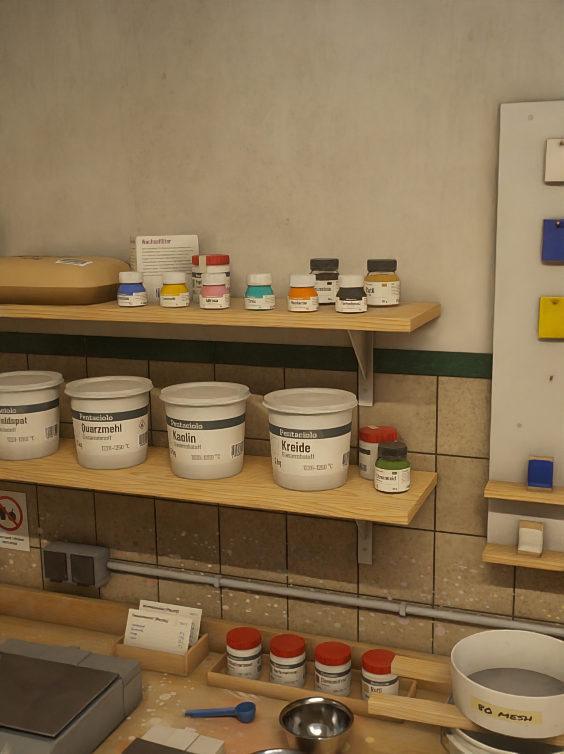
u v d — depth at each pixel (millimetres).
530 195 1507
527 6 1487
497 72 1522
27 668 1662
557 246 1495
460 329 1624
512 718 1226
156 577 1962
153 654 1835
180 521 1913
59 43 1807
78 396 1695
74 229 1874
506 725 1233
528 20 1490
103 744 1594
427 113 1575
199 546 1908
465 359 1628
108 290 1696
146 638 1868
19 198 1908
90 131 1819
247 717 1642
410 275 1639
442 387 1656
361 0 1580
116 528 1976
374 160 1624
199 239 1776
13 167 1899
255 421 1806
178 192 1774
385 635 1790
